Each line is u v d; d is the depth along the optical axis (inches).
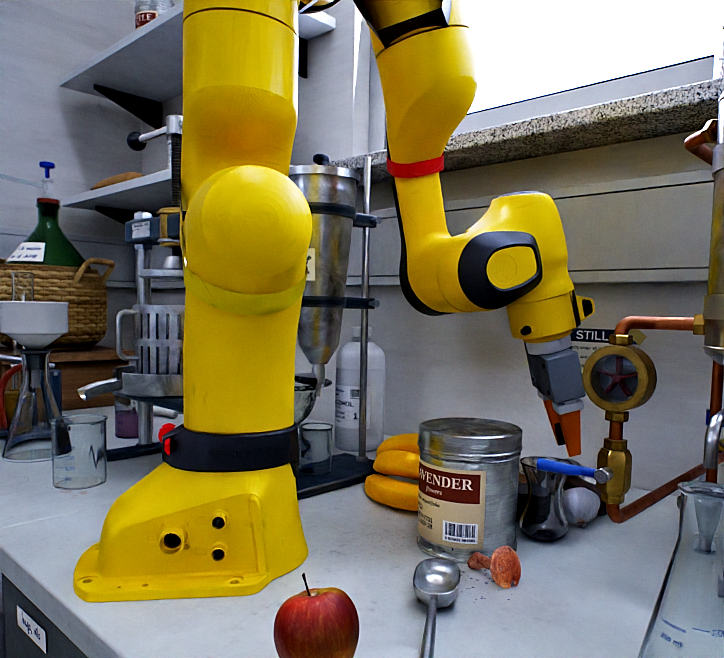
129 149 77.33
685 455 35.43
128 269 76.49
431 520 25.65
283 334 23.23
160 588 21.46
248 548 22.74
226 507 22.47
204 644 18.66
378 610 21.02
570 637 19.56
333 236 34.25
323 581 23.14
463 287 27.31
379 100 52.80
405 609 21.13
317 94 55.46
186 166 24.21
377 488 31.93
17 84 67.81
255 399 22.95
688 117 32.09
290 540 24.17
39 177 70.03
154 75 65.45
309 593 17.28
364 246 38.33
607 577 24.07
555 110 42.07
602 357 21.75
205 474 22.66
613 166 37.57
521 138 36.68
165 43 57.33
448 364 46.71
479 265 26.91
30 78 68.70
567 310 29.73
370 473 36.76
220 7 21.66
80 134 72.95
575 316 30.12
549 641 19.29
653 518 31.17
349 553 25.83
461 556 25.05
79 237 71.98
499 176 43.02
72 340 58.44
